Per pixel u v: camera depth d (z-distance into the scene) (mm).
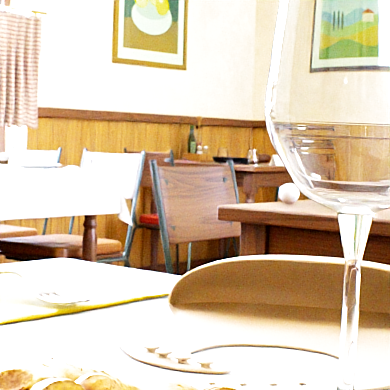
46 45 4752
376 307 668
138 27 5290
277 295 692
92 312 649
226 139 6058
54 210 3153
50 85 4795
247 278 692
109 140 5179
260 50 6218
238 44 6101
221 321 621
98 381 301
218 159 5253
